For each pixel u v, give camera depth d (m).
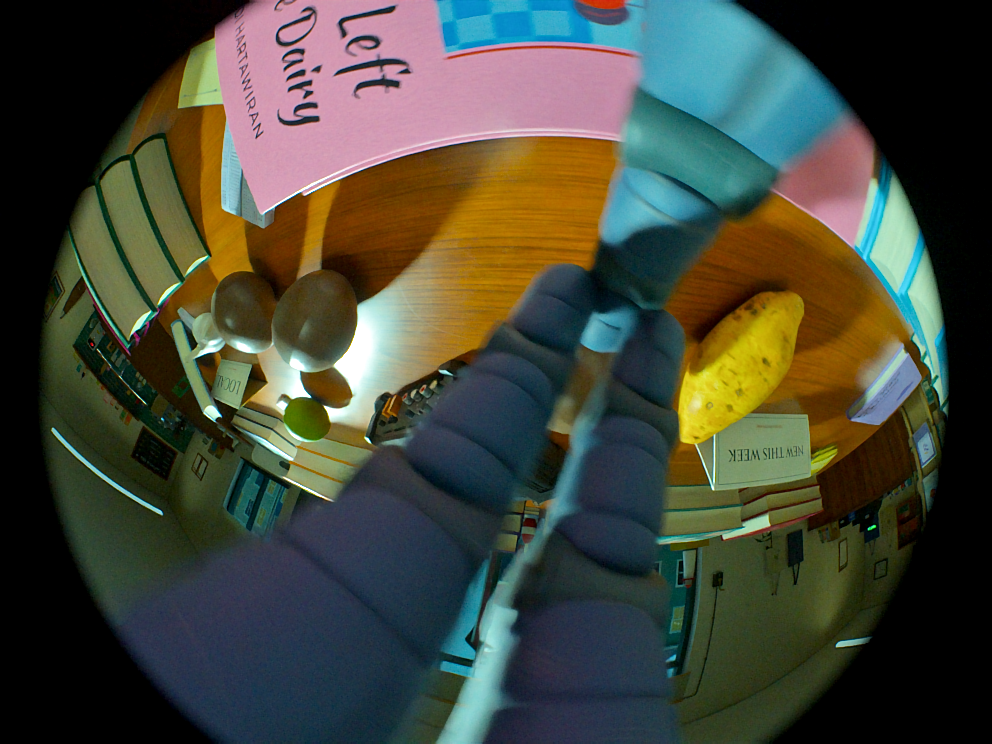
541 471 0.251
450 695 1.081
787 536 1.270
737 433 0.169
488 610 1.689
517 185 0.091
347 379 0.253
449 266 0.132
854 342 0.065
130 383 1.449
